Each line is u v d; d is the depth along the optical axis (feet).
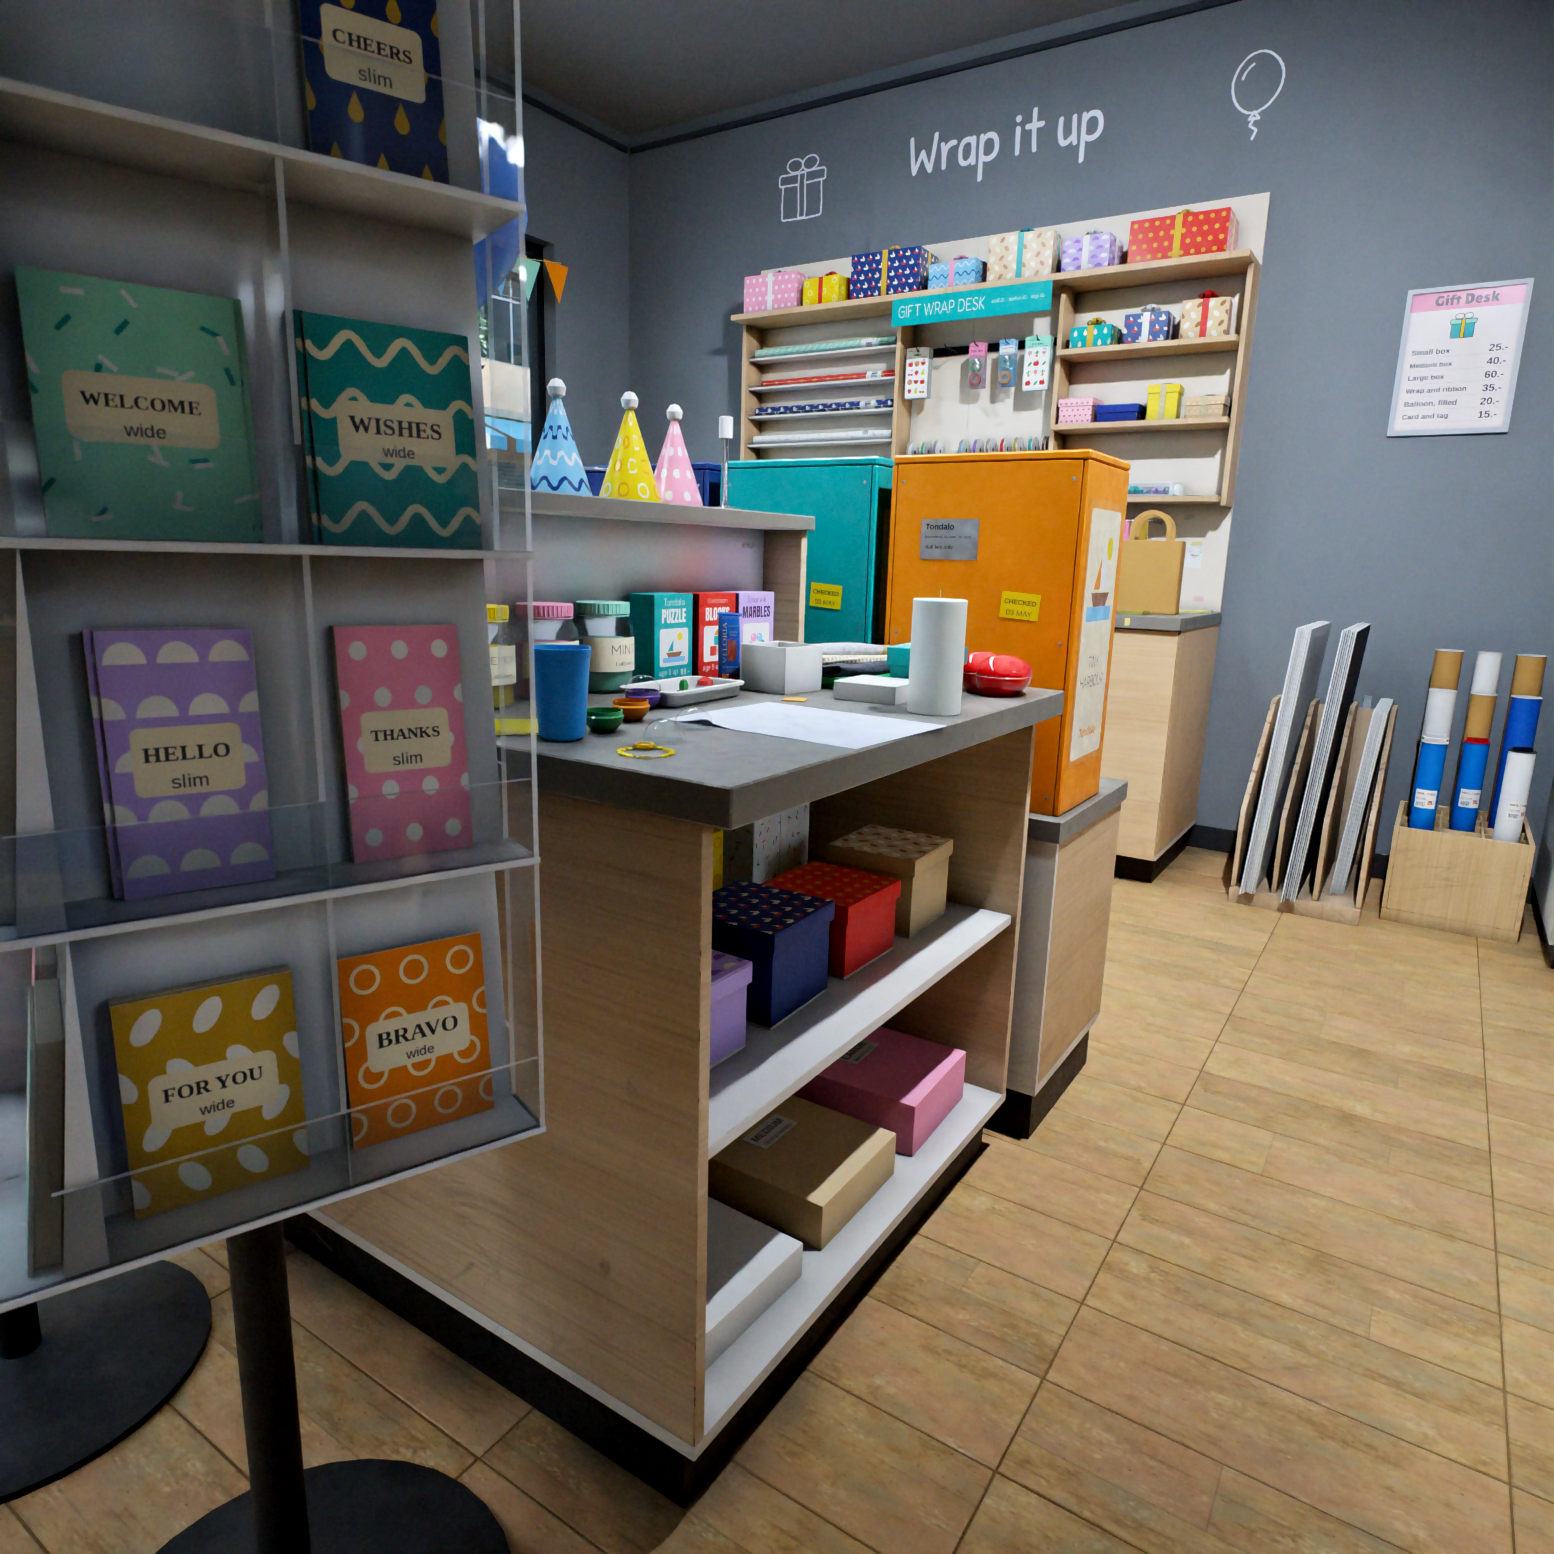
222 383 2.060
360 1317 4.584
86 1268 2.067
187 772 2.142
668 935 3.196
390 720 2.405
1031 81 12.365
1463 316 10.397
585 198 15.204
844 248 14.069
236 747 2.194
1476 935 9.827
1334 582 11.435
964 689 5.332
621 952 3.325
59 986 2.246
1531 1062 7.324
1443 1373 4.444
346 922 2.490
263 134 2.046
